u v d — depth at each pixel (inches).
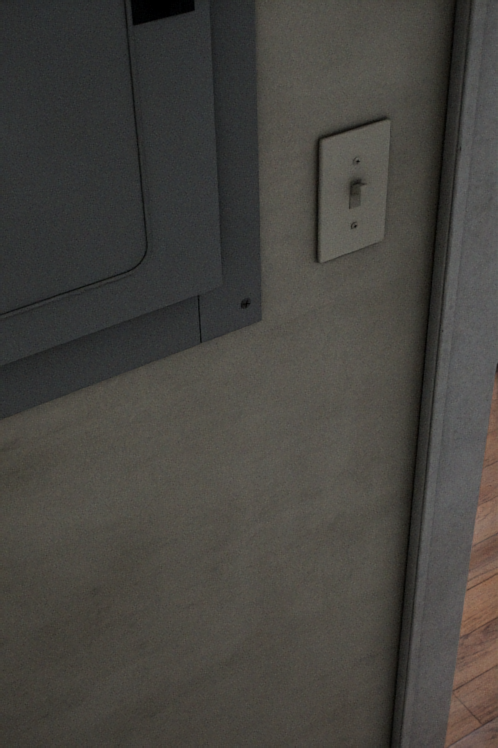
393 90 35.00
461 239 38.91
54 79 27.54
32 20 26.46
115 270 31.52
